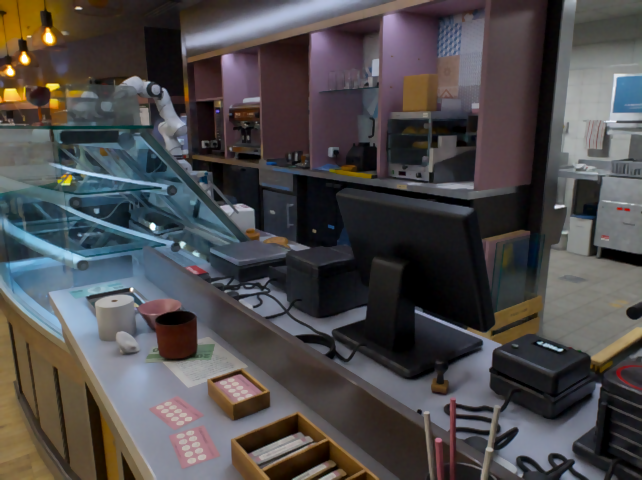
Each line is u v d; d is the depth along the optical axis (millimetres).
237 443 674
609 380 663
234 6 4376
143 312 1158
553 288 4254
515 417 799
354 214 1077
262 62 4316
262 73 4335
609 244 5033
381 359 961
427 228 908
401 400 848
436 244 910
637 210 4781
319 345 1058
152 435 756
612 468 634
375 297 1012
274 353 901
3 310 2097
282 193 4270
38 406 2085
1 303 2113
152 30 6204
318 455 675
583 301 3946
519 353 835
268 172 4347
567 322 3536
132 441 746
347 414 738
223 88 4941
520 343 873
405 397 858
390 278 976
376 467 684
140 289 1415
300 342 845
